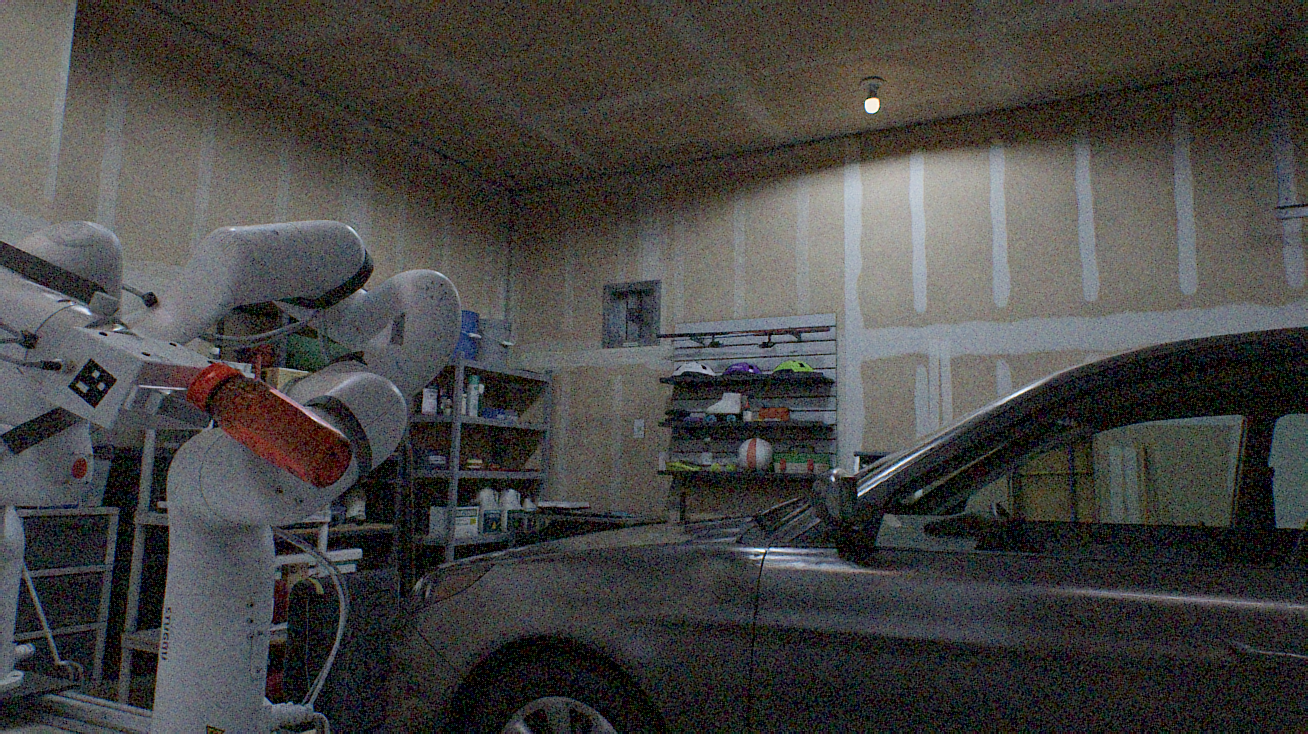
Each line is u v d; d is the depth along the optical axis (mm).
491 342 5104
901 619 1672
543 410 5435
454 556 4767
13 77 2719
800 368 4538
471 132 4877
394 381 956
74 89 3309
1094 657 1509
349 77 4227
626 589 1988
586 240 5529
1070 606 1544
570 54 3938
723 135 4831
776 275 4883
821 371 4667
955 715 1596
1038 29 3628
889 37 3720
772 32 3700
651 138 4899
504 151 5154
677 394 5058
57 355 644
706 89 4261
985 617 1604
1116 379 1729
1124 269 4062
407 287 993
